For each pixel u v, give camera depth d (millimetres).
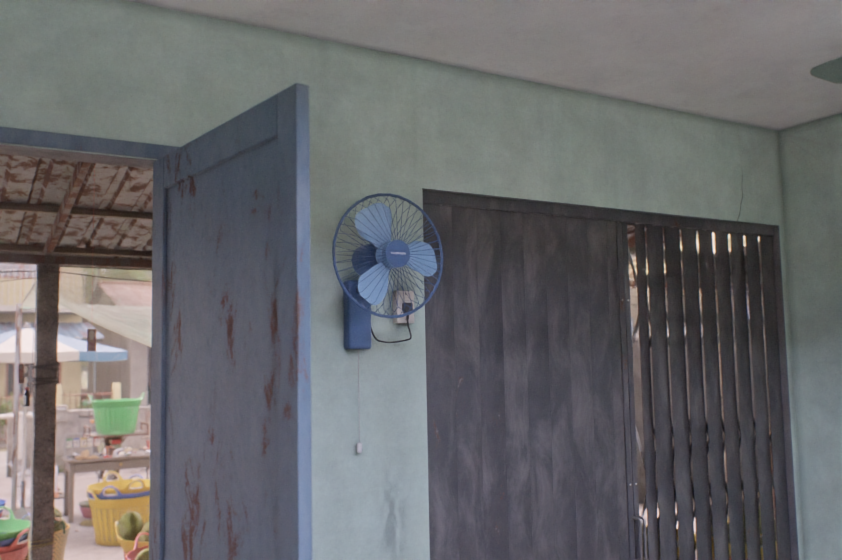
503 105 3223
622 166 3535
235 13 2604
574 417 3302
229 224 2058
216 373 2083
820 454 3880
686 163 3751
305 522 1714
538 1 2557
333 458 2715
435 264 2660
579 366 3331
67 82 2385
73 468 9355
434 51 2962
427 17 2663
